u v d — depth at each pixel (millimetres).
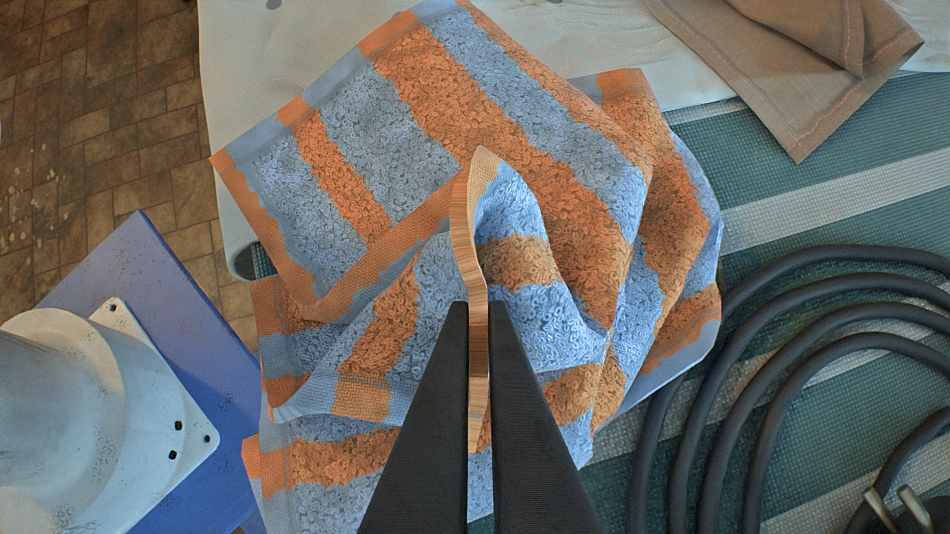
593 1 229
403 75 191
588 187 163
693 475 180
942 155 214
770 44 222
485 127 178
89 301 393
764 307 190
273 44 220
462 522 84
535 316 141
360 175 189
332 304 165
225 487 359
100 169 1201
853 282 192
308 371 175
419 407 105
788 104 214
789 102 214
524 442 97
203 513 354
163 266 401
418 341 146
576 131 175
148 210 1172
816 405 186
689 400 187
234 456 365
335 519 161
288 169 197
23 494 282
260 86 213
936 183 210
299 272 184
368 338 148
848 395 187
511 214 142
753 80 216
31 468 254
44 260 1141
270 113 209
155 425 329
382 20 226
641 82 202
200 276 1132
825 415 185
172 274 399
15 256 1143
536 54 221
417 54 193
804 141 211
